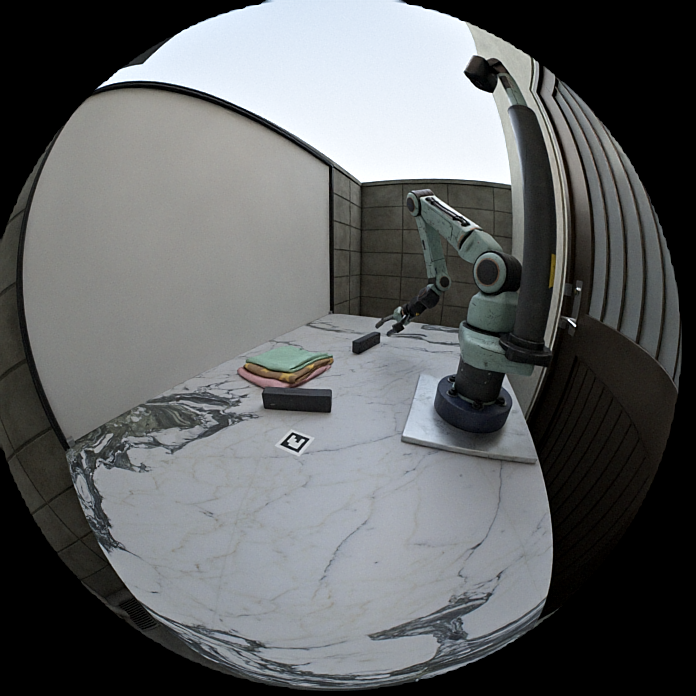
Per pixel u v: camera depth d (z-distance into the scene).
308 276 1.108
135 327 0.435
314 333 1.010
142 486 0.251
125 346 0.416
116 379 0.398
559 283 0.611
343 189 1.490
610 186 0.174
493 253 0.319
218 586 0.143
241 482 0.302
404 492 0.288
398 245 1.785
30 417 0.200
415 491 0.287
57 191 0.145
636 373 0.182
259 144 0.636
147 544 0.162
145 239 0.412
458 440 0.362
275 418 0.459
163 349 0.516
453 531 0.215
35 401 0.230
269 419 0.455
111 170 0.260
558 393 0.571
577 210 0.408
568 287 0.541
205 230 0.565
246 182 0.646
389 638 0.091
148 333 0.470
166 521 0.209
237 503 0.265
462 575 0.152
